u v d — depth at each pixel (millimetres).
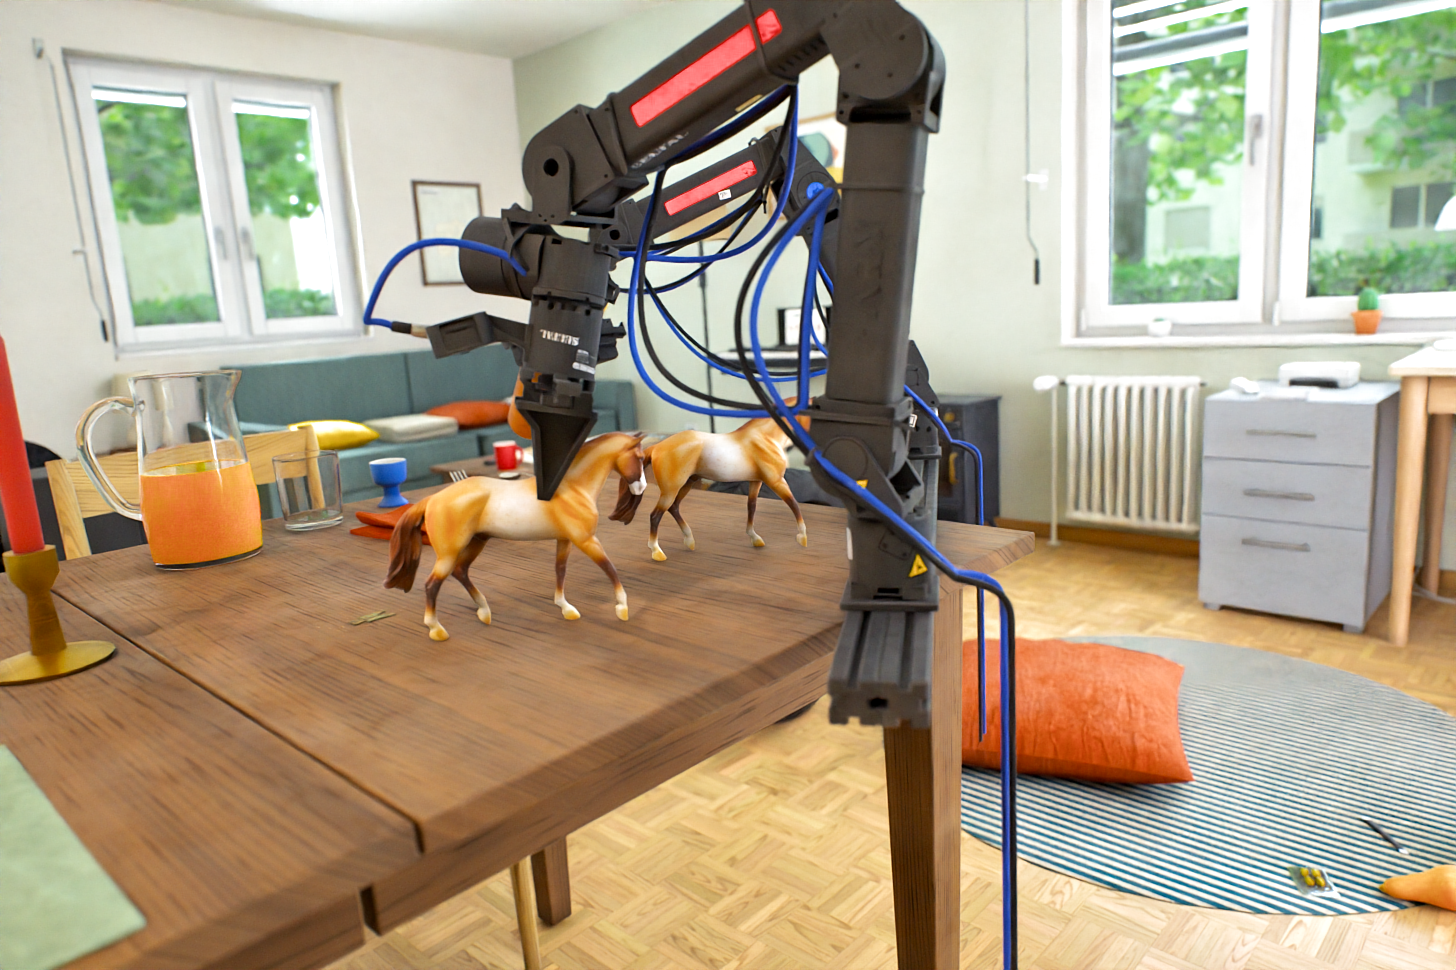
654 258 824
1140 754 1846
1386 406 2596
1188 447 3285
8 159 3908
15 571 744
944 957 1051
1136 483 3436
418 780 544
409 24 4768
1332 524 2611
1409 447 2441
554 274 737
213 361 4530
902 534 657
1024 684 2031
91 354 4172
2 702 701
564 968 1499
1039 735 1927
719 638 741
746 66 655
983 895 1614
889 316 653
